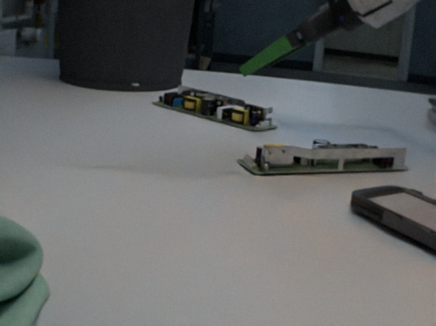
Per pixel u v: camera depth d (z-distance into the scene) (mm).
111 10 1143
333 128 1054
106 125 939
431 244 575
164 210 631
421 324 450
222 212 640
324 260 549
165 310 444
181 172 753
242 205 664
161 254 533
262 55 936
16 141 817
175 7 1191
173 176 736
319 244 582
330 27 893
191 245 556
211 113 1039
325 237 599
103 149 817
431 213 637
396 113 1241
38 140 831
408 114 1244
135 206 634
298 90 1385
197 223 606
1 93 1103
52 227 563
